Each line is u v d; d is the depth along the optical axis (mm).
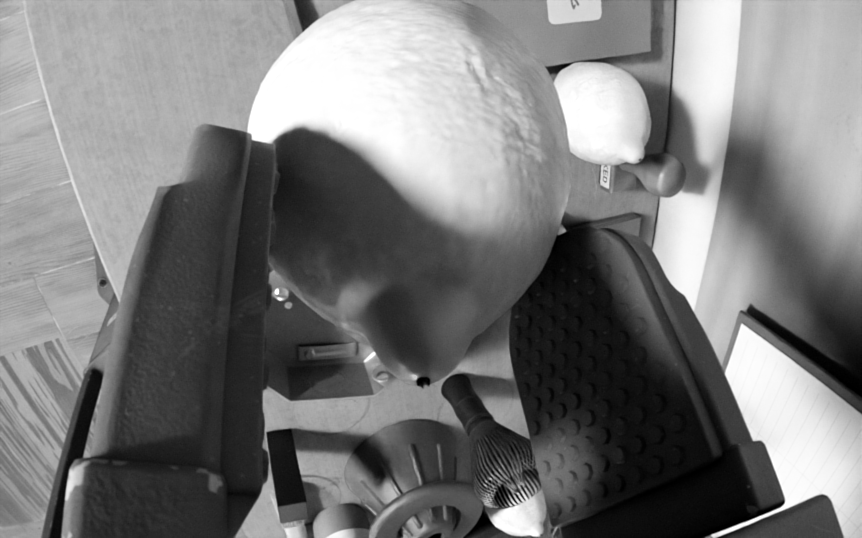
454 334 69
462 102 65
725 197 334
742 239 328
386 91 64
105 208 260
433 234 65
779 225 292
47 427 1185
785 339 306
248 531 434
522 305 104
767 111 276
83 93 226
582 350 86
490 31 74
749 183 308
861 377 246
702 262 388
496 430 355
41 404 1148
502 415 476
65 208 966
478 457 340
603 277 82
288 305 336
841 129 226
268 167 54
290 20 246
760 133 287
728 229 339
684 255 408
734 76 304
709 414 63
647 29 314
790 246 287
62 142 233
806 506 50
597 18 297
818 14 214
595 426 80
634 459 71
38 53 205
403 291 69
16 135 848
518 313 104
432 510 382
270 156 56
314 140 67
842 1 196
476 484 331
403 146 64
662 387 68
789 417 281
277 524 442
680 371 66
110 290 1052
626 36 311
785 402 283
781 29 243
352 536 417
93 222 261
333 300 74
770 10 245
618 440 74
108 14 212
